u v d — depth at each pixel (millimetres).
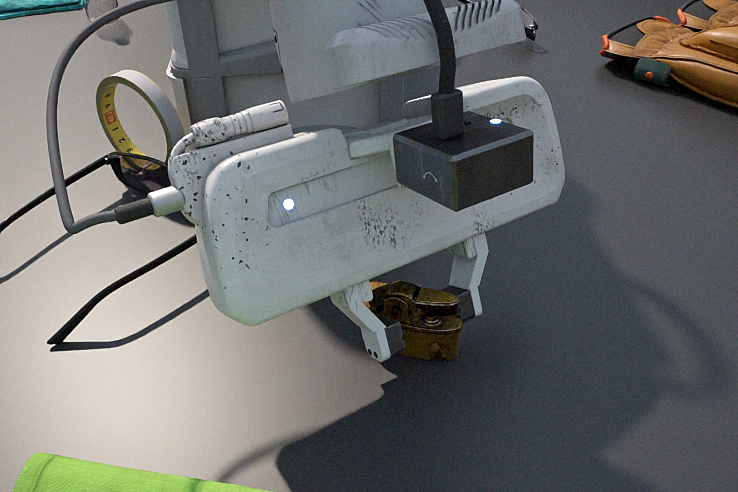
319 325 388
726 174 516
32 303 406
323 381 355
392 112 520
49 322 392
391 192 318
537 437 324
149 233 462
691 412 335
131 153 494
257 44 488
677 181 509
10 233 464
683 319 388
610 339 376
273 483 306
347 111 532
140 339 381
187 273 427
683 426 328
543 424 331
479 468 311
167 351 373
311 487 304
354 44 242
